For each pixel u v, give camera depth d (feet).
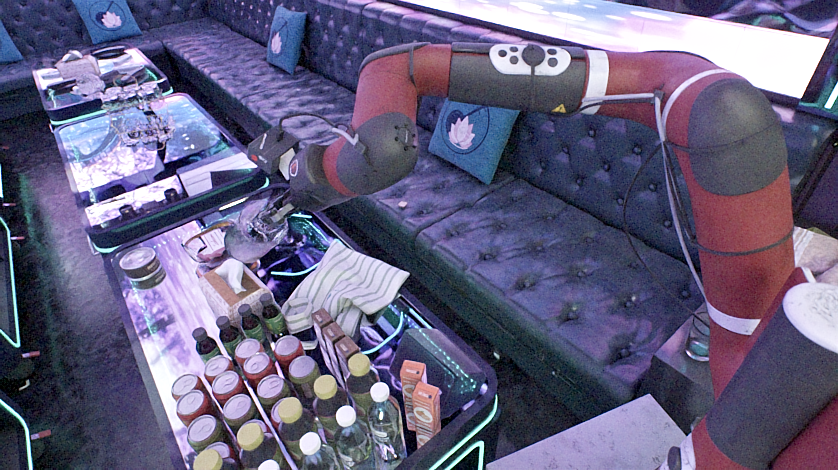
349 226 8.312
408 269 6.853
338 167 1.940
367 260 4.492
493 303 5.020
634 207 5.608
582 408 4.804
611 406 4.143
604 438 3.009
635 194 5.549
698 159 1.663
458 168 7.052
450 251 5.528
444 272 5.605
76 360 6.244
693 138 1.649
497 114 6.316
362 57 9.272
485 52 2.001
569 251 5.427
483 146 6.500
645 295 4.850
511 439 5.091
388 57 1.993
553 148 6.275
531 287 5.045
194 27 14.849
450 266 5.449
